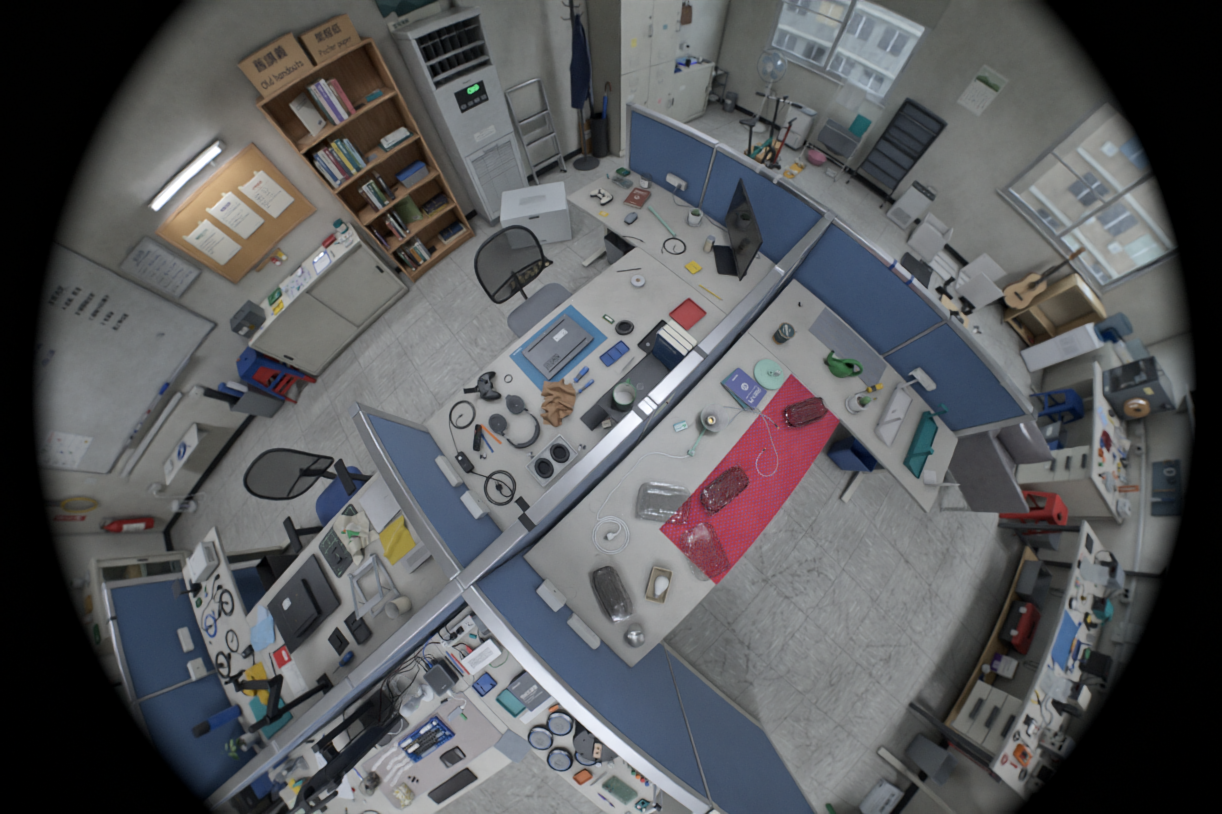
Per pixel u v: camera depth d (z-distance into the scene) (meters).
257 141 1.057
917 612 1.575
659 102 2.741
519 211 2.310
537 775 1.321
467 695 0.973
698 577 1.144
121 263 0.769
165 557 1.425
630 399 1.096
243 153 1.031
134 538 1.351
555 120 2.562
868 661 1.497
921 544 1.740
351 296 2.081
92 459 0.931
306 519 1.866
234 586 1.056
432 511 0.886
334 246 1.818
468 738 0.900
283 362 1.956
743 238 1.371
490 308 2.429
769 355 1.455
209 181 0.968
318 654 0.981
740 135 3.304
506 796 1.251
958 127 1.809
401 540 1.188
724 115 3.494
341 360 2.317
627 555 1.181
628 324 1.501
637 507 1.244
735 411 1.367
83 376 0.767
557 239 2.621
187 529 1.753
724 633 1.649
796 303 1.556
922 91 1.838
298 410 2.168
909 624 1.552
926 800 0.922
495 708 0.958
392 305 2.479
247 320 1.509
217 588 1.010
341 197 1.668
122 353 0.951
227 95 0.786
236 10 0.558
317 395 2.212
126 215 0.691
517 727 0.931
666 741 0.712
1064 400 1.867
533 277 1.896
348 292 2.036
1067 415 1.880
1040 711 0.689
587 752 0.818
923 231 2.470
